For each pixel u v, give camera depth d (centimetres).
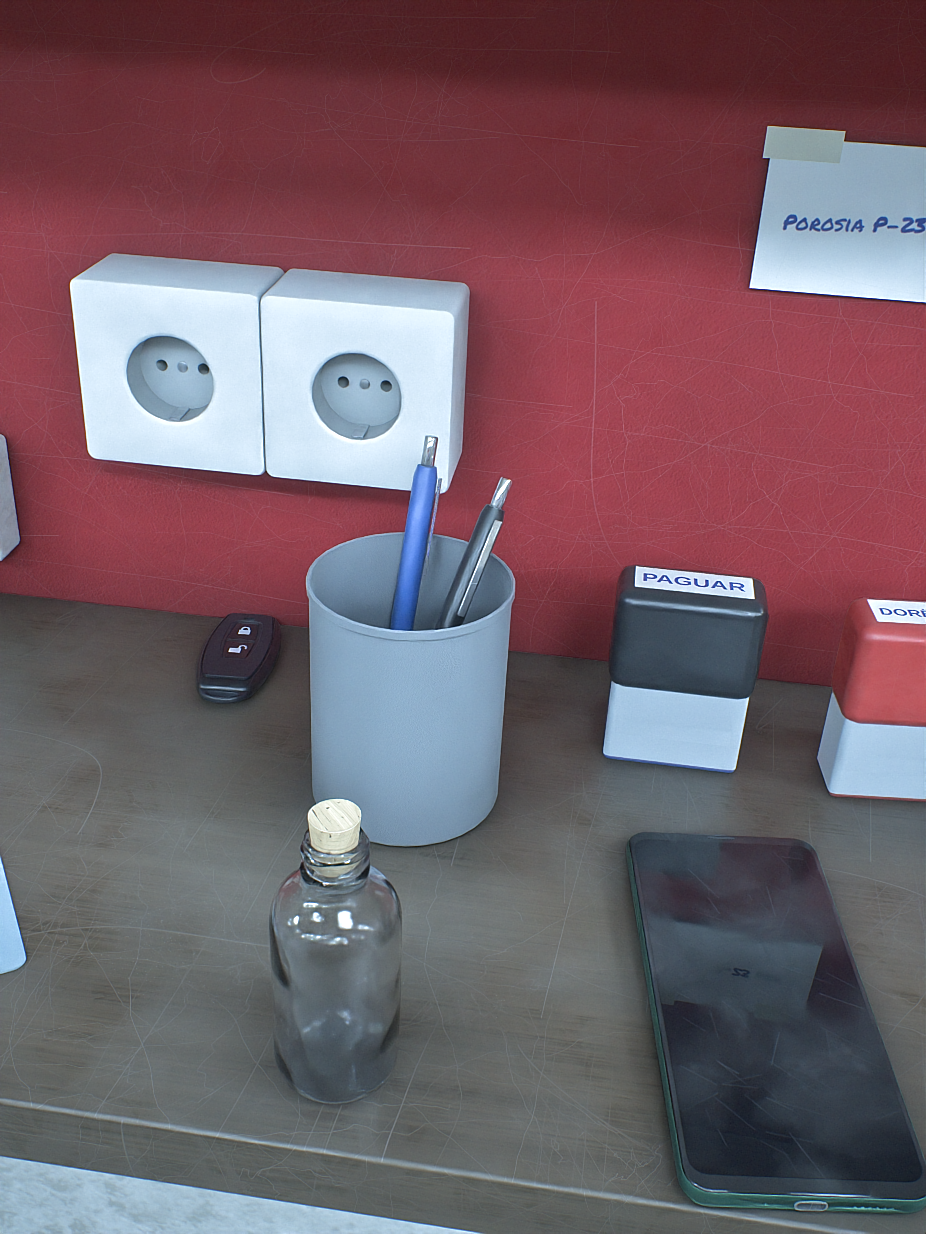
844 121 49.9
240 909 47.0
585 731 57.8
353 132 52.8
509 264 54.5
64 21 52.2
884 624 50.4
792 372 55.1
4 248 57.4
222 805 52.1
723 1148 37.9
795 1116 39.1
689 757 55.2
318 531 62.2
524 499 59.8
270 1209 43.2
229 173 54.3
